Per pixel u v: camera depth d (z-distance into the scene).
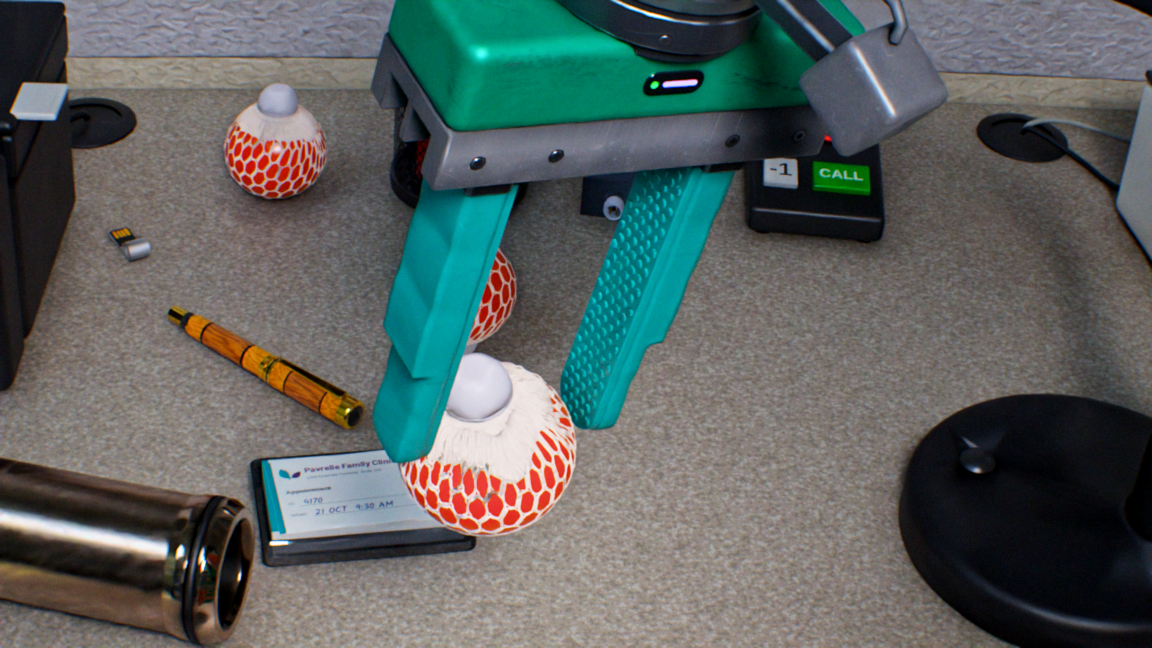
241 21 1.235
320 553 0.912
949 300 1.120
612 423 0.666
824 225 1.151
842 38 0.490
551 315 1.079
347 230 1.133
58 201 1.071
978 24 1.284
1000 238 1.178
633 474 0.975
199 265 1.094
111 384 1.002
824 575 0.924
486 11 0.514
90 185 1.154
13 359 0.976
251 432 0.979
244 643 0.860
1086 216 1.207
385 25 1.247
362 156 1.200
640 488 0.967
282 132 1.118
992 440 0.974
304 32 1.244
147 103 1.236
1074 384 1.062
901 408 1.034
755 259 1.139
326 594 0.890
